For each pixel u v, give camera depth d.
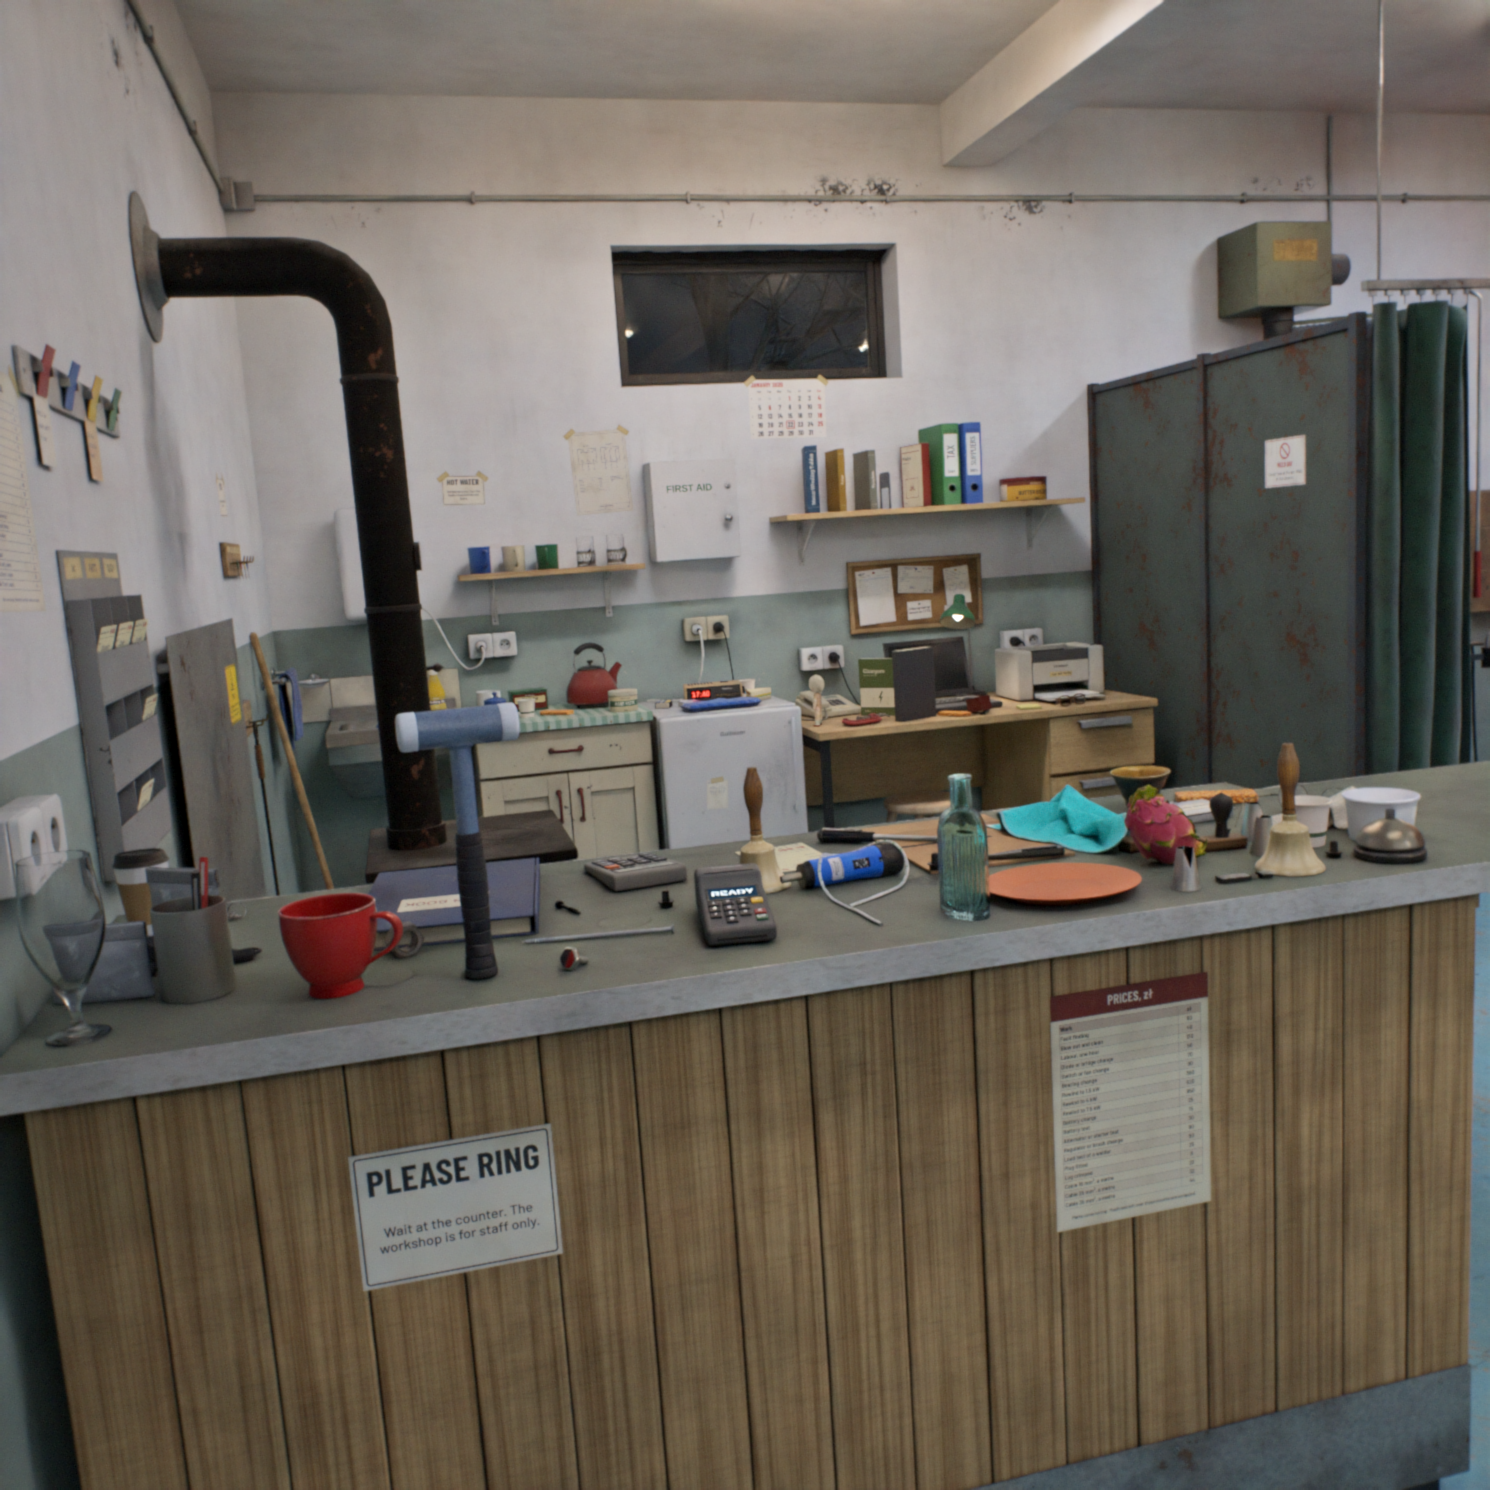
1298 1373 1.737
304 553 4.689
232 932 1.702
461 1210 1.422
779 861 1.890
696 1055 1.470
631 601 5.003
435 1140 1.409
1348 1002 1.683
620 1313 1.488
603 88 4.645
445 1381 1.446
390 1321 1.422
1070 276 5.279
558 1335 1.471
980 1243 1.593
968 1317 1.602
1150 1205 1.642
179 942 1.413
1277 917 1.580
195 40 4.007
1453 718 4.047
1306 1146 1.694
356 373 2.877
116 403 2.241
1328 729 4.163
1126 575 5.233
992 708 4.908
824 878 1.723
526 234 4.741
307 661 4.738
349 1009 1.372
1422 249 5.663
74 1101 1.264
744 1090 1.491
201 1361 1.377
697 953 1.486
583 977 1.427
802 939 1.513
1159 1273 1.662
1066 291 5.282
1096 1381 1.660
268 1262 1.380
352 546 4.581
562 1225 1.457
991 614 5.378
